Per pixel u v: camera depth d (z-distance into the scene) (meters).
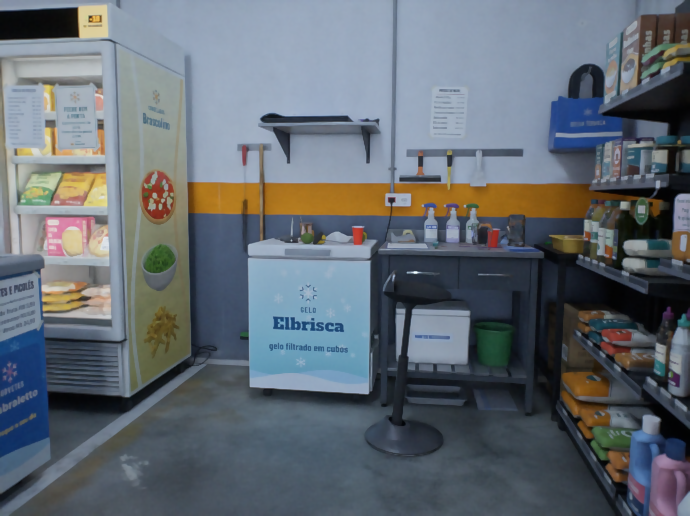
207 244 3.492
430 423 2.664
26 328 1.980
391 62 3.209
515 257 2.670
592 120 2.906
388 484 2.095
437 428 2.606
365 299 2.805
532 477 2.155
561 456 2.333
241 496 2.003
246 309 3.498
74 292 2.890
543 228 3.178
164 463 2.246
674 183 1.671
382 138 3.262
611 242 2.107
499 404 2.892
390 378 3.321
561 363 2.828
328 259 2.825
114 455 2.312
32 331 2.012
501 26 3.100
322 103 3.293
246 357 3.531
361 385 2.855
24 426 1.982
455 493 2.035
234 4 3.311
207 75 3.380
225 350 3.548
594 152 3.095
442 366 2.877
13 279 1.912
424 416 2.748
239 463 2.251
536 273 2.682
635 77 2.027
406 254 2.746
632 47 2.065
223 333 3.538
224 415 2.742
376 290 3.169
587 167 3.109
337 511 1.912
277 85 3.322
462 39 3.138
